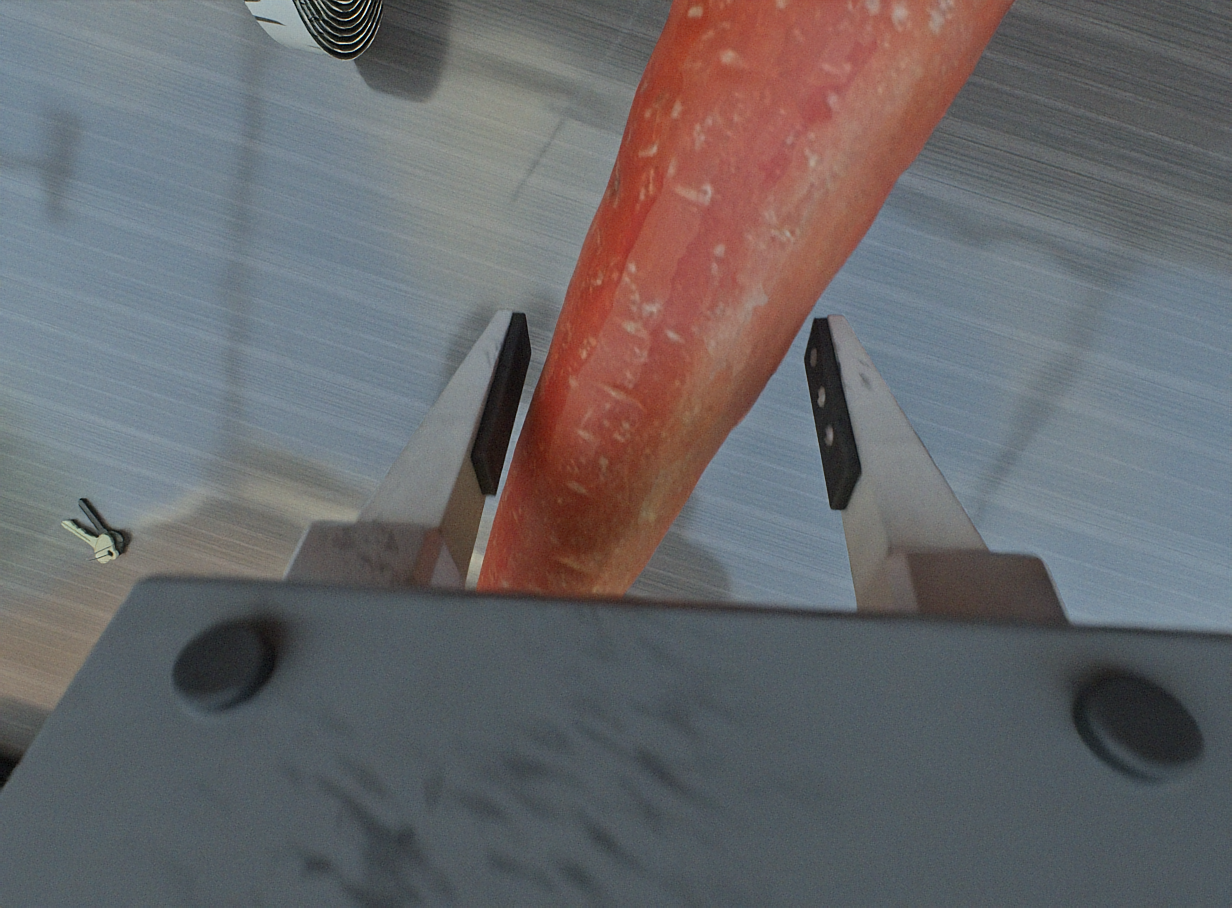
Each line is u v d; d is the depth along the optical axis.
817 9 0.063
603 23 0.339
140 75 0.374
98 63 0.374
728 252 0.074
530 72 0.351
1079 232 0.350
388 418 0.434
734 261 0.074
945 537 0.068
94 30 0.368
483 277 0.394
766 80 0.066
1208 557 0.407
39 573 0.516
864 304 0.375
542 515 0.093
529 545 0.096
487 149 0.368
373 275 0.401
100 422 0.460
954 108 0.336
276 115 0.373
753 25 0.066
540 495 0.093
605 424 0.085
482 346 0.095
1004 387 0.383
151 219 0.403
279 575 0.491
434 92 0.360
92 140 0.390
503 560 0.100
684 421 0.084
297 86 0.367
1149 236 0.347
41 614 0.532
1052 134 0.336
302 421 0.442
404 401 0.428
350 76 0.362
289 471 0.457
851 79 0.065
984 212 0.352
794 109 0.066
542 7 0.340
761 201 0.071
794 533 0.432
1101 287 0.359
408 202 0.383
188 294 0.418
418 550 0.067
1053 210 0.348
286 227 0.396
